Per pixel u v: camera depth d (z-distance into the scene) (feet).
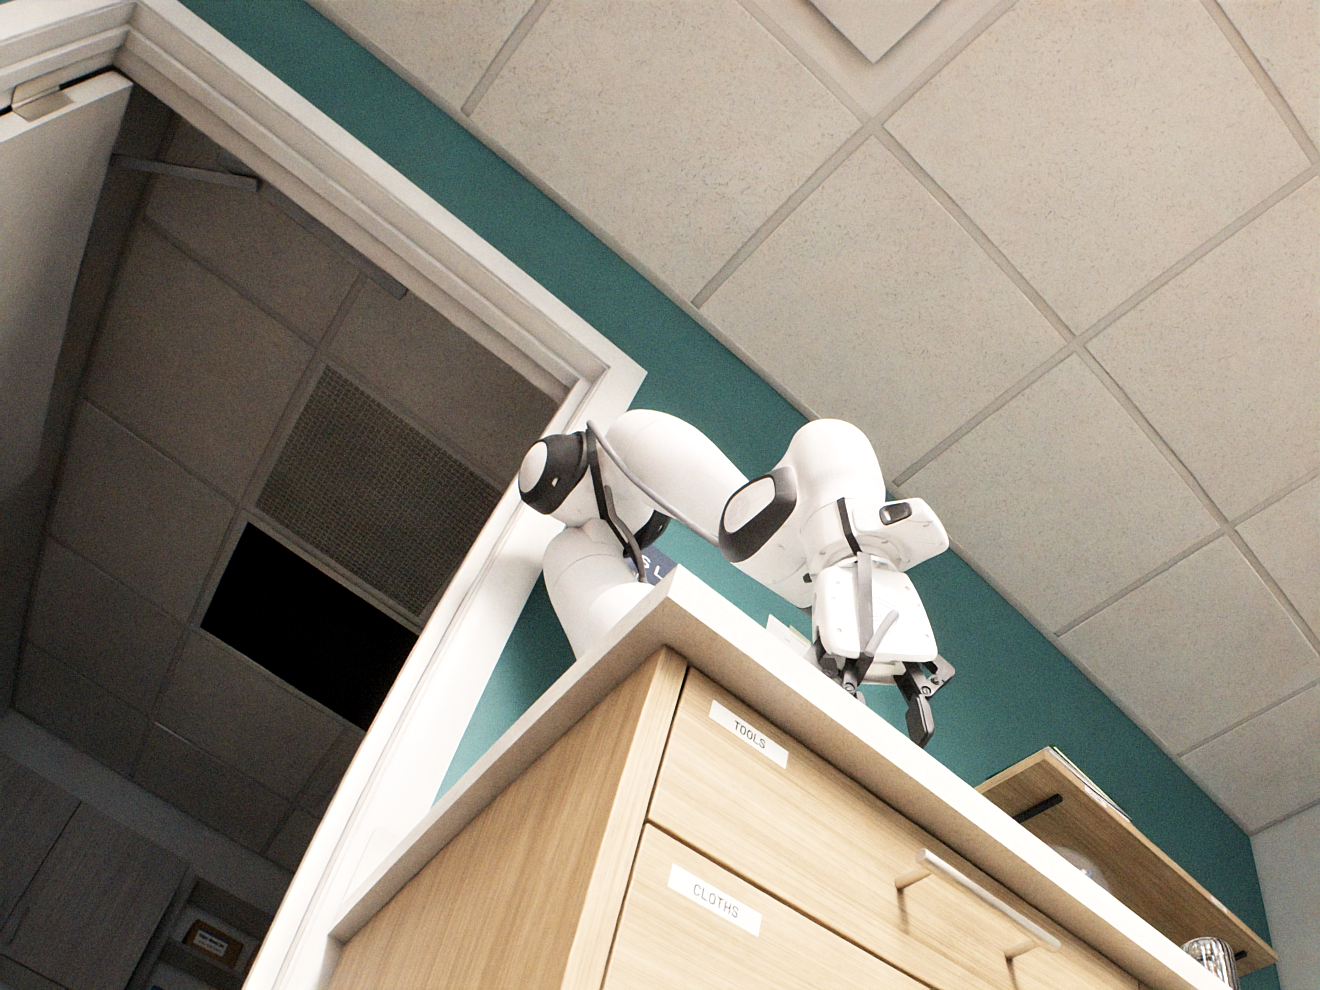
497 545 4.194
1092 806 6.019
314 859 3.045
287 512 7.657
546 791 1.926
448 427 7.003
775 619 5.466
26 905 8.350
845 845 1.991
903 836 2.155
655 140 5.417
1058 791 5.930
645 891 1.553
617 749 1.718
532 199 5.522
